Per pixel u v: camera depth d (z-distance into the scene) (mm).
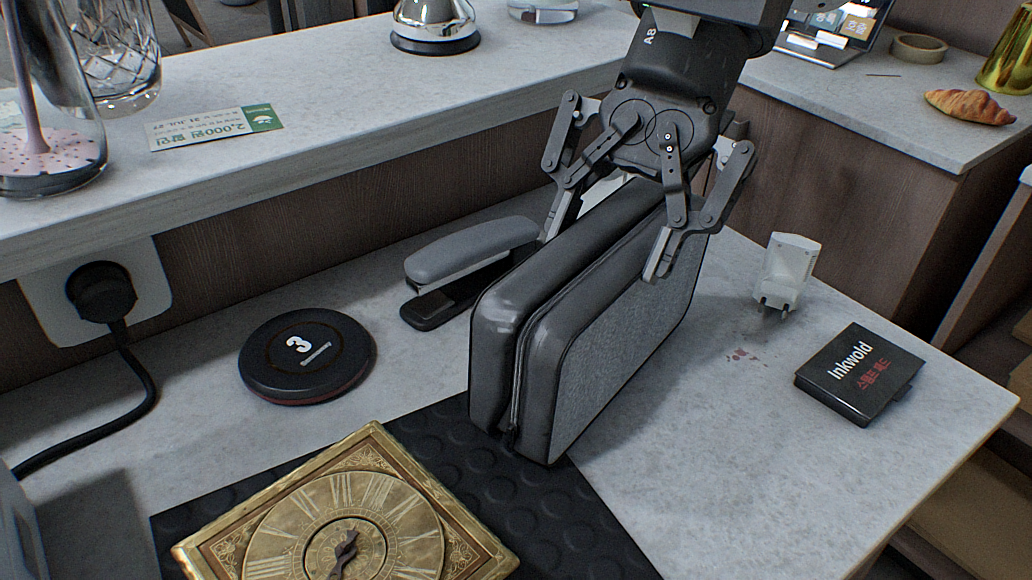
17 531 380
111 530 439
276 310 601
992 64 1185
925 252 1107
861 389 531
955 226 1131
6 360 513
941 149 1020
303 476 367
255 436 498
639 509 462
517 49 650
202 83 571
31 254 418
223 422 507
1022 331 1231
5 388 523
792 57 1281
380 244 676
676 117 457
